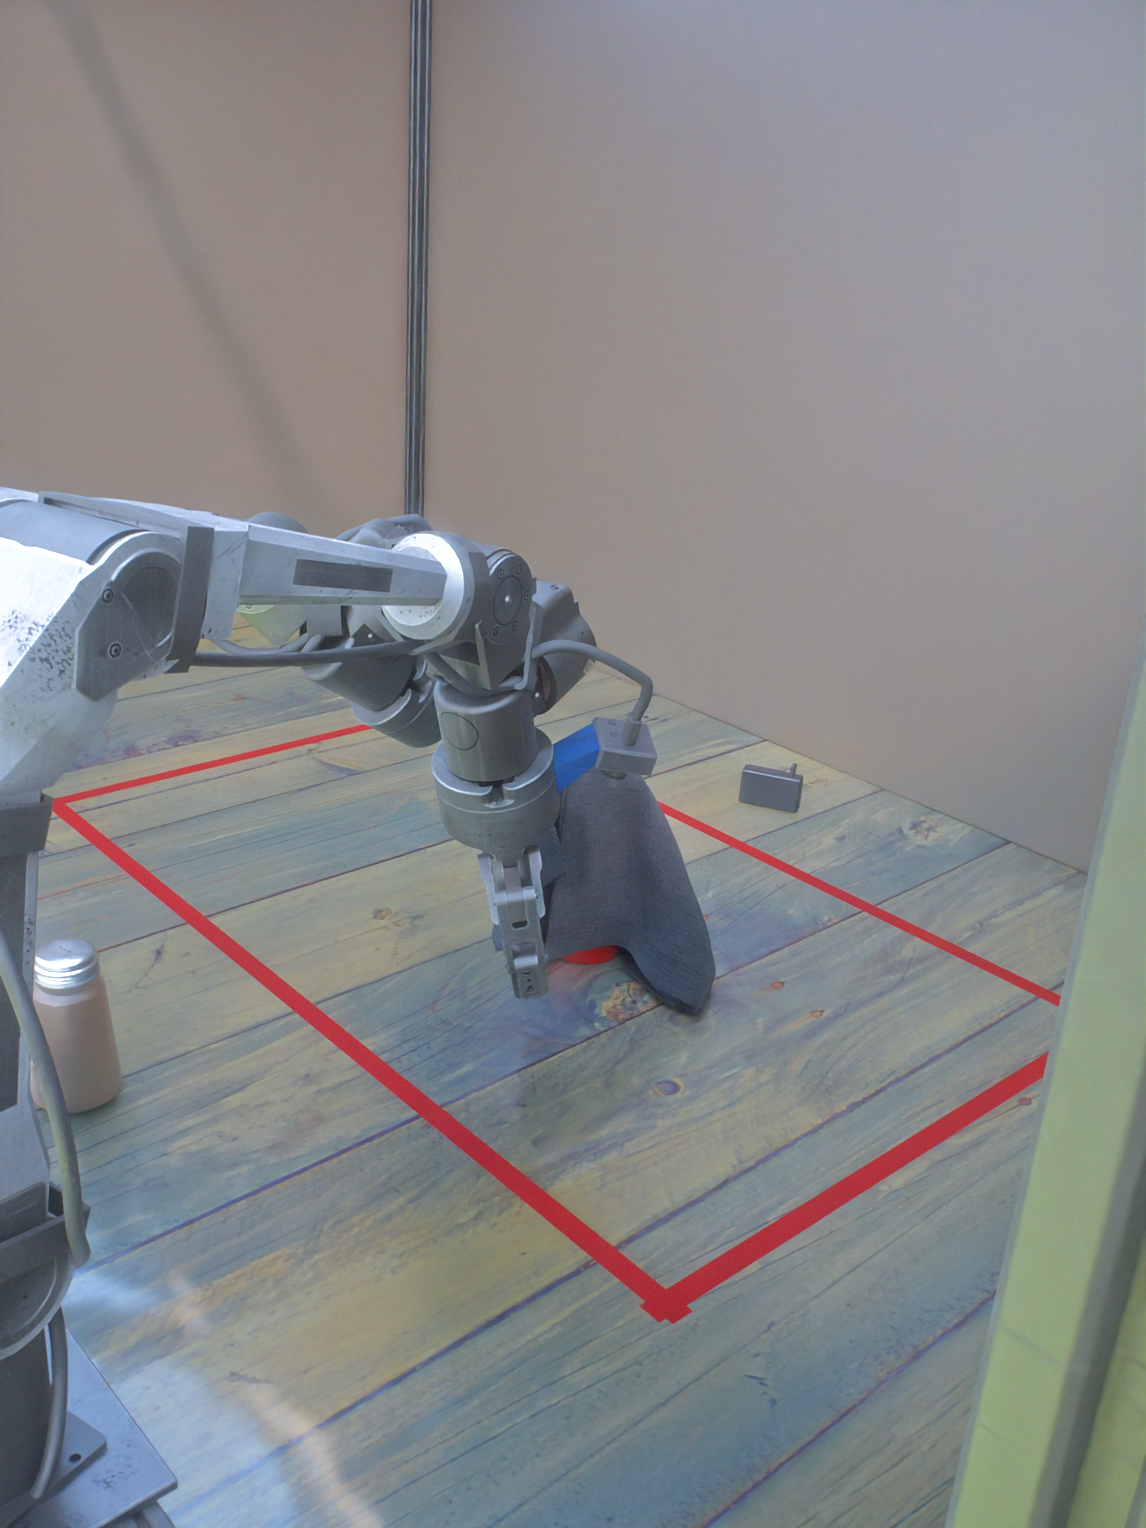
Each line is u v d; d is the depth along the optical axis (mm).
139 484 1723
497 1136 934
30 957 570
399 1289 804
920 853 1362
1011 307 1274
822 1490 698
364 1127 935
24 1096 586
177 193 1639
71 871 1232
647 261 1584
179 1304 785
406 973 1112
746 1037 1057
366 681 927
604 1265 831
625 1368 761
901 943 1200
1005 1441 103
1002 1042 1070
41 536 551
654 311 1593
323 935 1157
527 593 808
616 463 1690
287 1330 772
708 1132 951
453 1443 711
